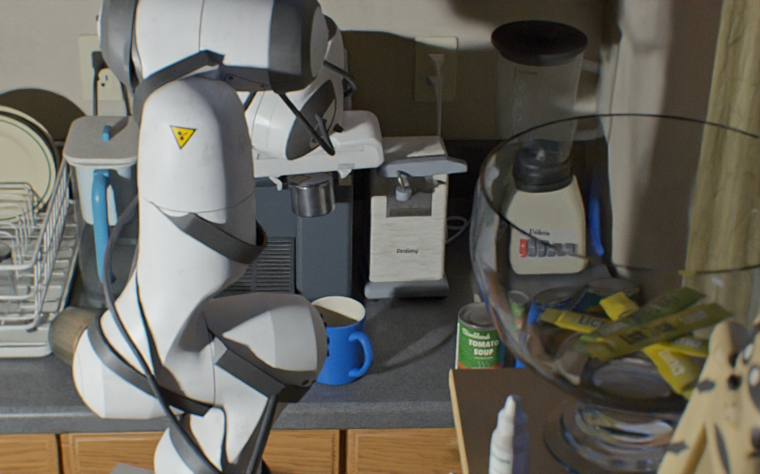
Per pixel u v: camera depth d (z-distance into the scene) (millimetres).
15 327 2144
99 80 2481
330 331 2045
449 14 2460
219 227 1429
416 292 2285
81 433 2067
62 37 2449
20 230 2301
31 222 2470
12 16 2429
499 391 1124
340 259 2221
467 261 2403
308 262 2221
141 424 2043
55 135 2530
